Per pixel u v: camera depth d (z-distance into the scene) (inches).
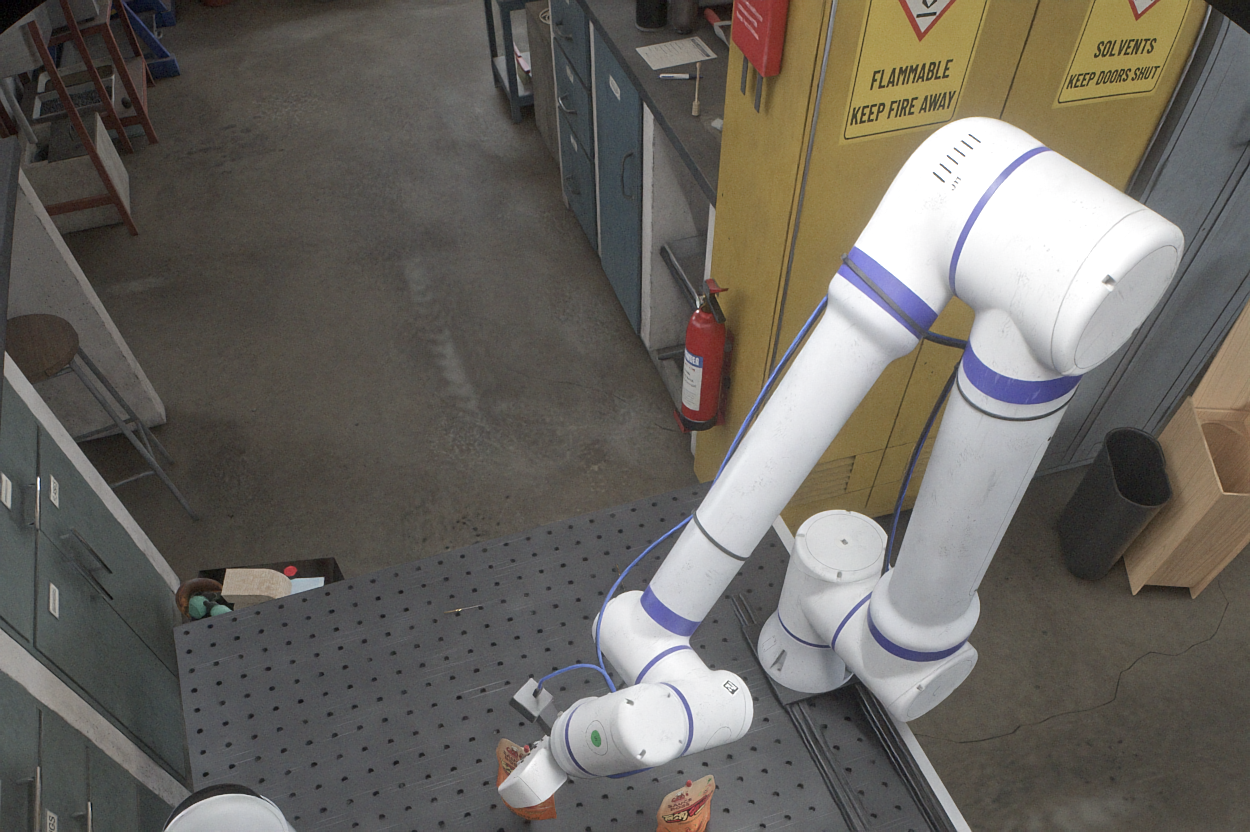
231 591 76.95
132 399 108.77
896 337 29.82
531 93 145.49
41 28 113.17
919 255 27.96
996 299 26.73
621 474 107.69
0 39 105.82
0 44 106.68
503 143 145.63
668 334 113.26
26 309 95.73
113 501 86.68
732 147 69.61
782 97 59.84
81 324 98.98
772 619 56.55
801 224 63.71
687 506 67.17
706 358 80.36
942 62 56.32
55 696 64.02
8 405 69.61
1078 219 24.20
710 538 35.94
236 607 79.25
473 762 56.52
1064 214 24.40
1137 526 90.11
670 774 55.93
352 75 157.79
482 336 121.06
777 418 32.72
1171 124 65.78
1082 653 94.01
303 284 127.37
